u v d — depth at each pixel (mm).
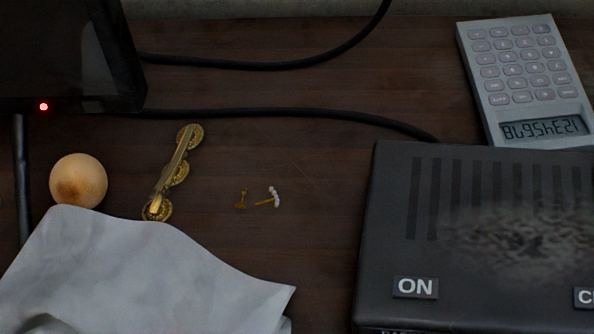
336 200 516
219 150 552
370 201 464
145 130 571
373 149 494
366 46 605
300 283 480
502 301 414
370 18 625
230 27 634
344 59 598
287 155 544
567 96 534
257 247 499
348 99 571
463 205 455
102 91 484
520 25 584
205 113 570
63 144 571
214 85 593
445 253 436
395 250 441
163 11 658
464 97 562
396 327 414
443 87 570
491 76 553
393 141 491
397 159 481
